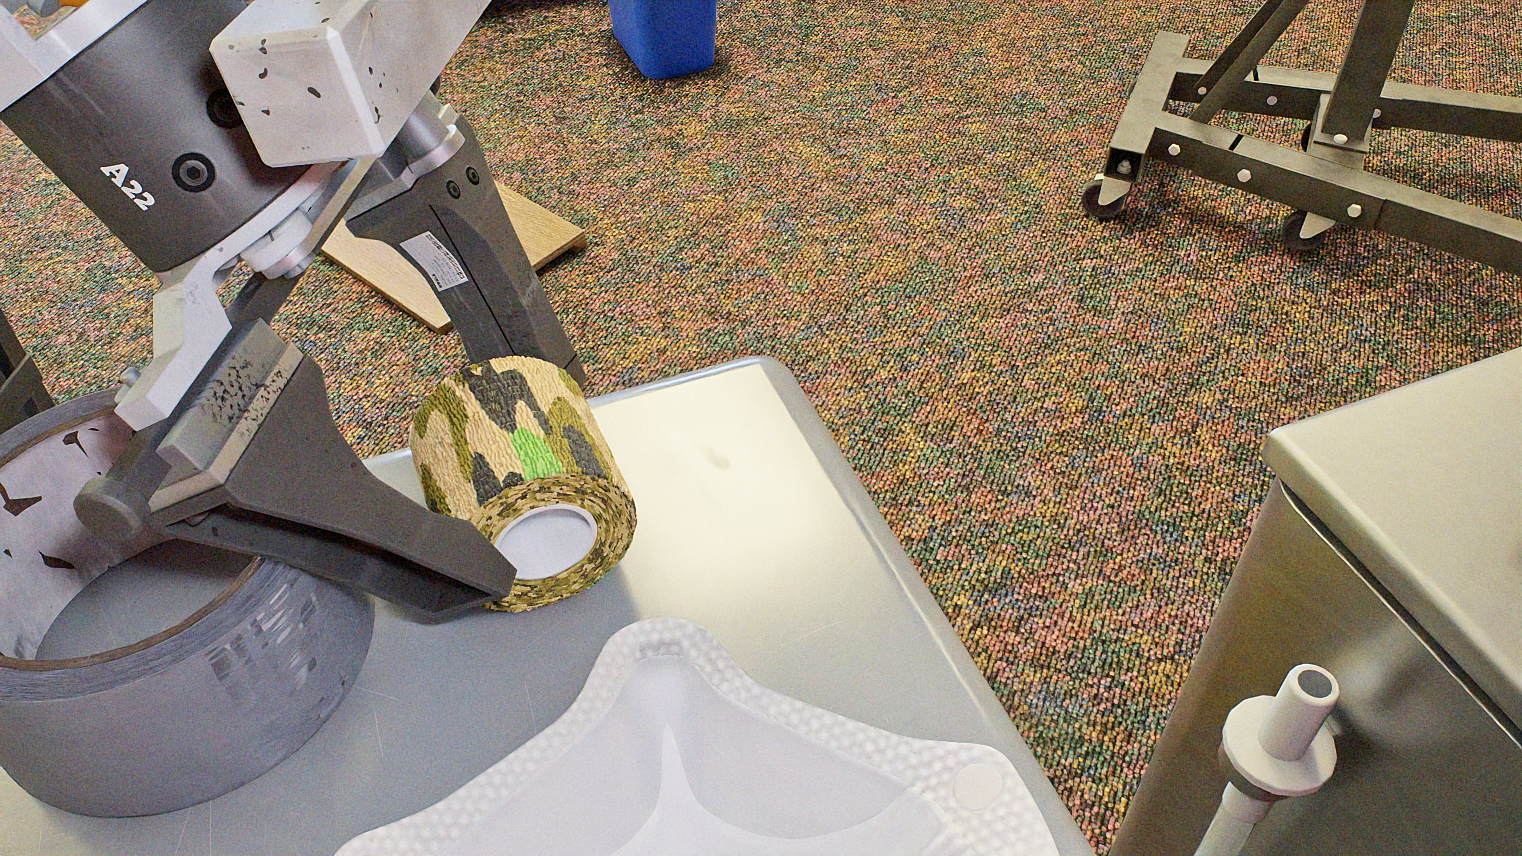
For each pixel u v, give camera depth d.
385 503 0.269
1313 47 2.467
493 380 0.327
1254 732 0.517
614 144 2.210
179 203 0.247
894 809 0.247
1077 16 2.570
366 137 0.209
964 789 0.241
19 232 2.035
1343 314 1.838
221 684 0.272
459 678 0.319
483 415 0.317
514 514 0.306
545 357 0.345
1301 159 1.883
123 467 0.228
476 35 2.532
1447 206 1.788
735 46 2.481
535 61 2.445
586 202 2.074
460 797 0.242
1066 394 1.714
